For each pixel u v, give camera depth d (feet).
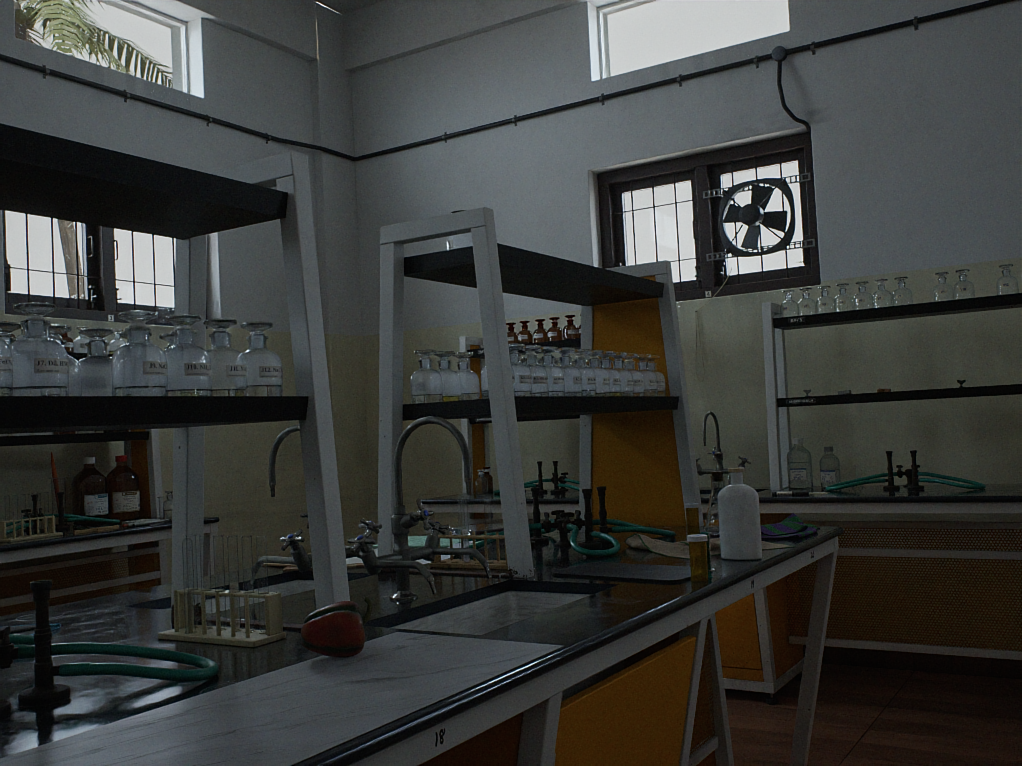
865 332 14.375
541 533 8.758
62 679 4.430
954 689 12.958
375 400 19.192
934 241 13.895
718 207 16.102
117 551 14.671
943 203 13.838
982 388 12.197
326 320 18.628
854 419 14.444
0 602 12.172
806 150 15.180
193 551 5.780
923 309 12.618
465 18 17.945
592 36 16.910
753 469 15.230
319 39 18.889
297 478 17.903
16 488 13.418
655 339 9.674
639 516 9.744
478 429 16.494
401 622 5.699
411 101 18.804
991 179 13.521
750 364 15.272
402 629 5.171
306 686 4.065
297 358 5.291
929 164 13.940
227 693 4.017
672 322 9.556
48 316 14.345
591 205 16.813
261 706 3.794
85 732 3.565
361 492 19.042
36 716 3.831
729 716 12.285
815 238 15.094
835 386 14.592
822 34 14.745
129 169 4.499
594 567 6.946
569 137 16.992
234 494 16.635
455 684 3.976
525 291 8.712
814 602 8.815
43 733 3.595
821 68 14.747
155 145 15.741
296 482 17.875
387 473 7.342
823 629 8.779
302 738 3.362
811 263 15.124
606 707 5.063
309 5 18.715
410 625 5.755
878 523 12.706
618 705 5.188
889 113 14.231
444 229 7.088
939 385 13.841
